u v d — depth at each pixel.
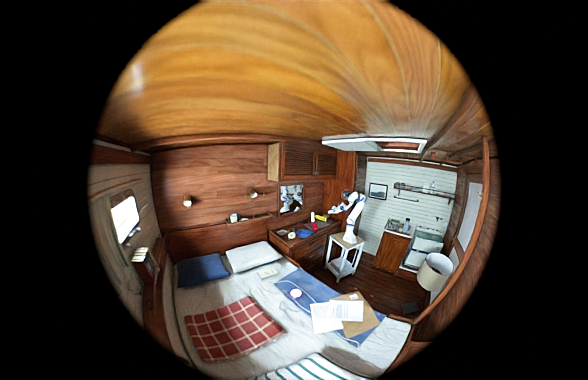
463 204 0.594
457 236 0.588
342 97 0.367
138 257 0.231
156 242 0.607
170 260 0.823
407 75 0.139
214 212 1.237
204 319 0.407
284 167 1.448
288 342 0.399
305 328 0.526
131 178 0.354
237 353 0.218
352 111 0.482
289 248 1.398
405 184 1.739
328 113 0.544
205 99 0.293
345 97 0.359
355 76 0.225
